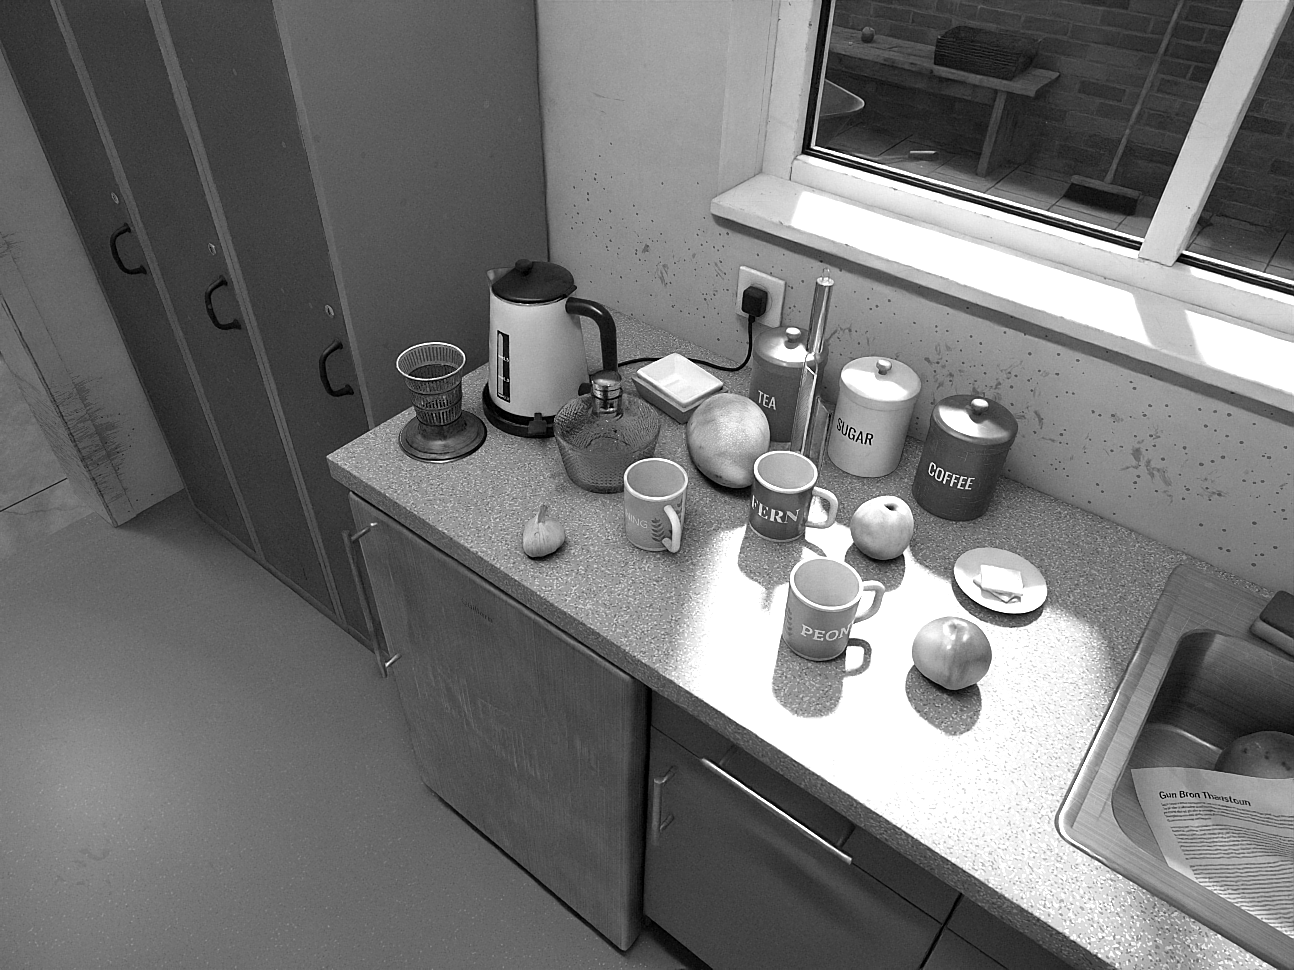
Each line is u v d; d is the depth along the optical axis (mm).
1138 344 1089
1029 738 977
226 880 1746
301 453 1783
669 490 1199
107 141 1609
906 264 1228
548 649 1182
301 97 1170
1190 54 3956
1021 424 1264
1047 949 847
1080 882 858
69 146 1724
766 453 1188
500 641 1263
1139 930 825
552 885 1675
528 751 1409
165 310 1850
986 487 1201
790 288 1393
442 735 1629
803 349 1289
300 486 1879
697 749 1151
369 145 1280
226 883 1742
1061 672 1046
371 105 1255
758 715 992
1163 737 1181
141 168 1576
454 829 1835
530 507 1240
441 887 1745
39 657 2138
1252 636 1090
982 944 978
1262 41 987
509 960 1647
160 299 1833
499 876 1764
